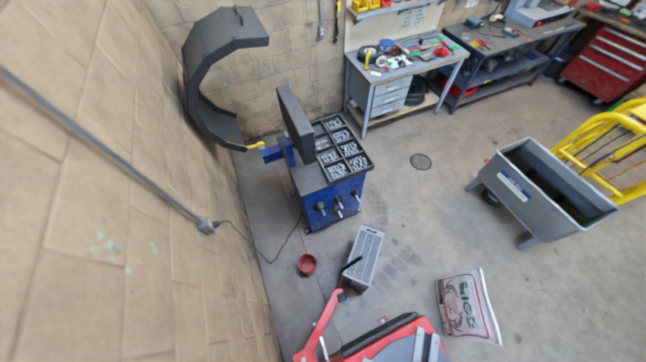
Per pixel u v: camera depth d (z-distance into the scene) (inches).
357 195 72.62
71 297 17.13
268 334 63.06
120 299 21.18
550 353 68.27
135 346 20.92
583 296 76.20
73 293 17.37
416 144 114.02
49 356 14.58
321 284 80.01
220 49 48.72
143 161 33.44
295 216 94.29
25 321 14.08
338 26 90.03
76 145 22.70
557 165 76.58
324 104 118.74
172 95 57.33
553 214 68.75
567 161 97.28
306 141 48.88
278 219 93.73
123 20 44.86
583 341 69.66
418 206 95.50
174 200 35.57
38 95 19.12
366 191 99.99
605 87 117.49
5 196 15.41
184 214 40.03
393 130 119.60
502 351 68.79
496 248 85.40
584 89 125.04
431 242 87.17
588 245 85.24
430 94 121.93
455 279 67.08
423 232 89.37
